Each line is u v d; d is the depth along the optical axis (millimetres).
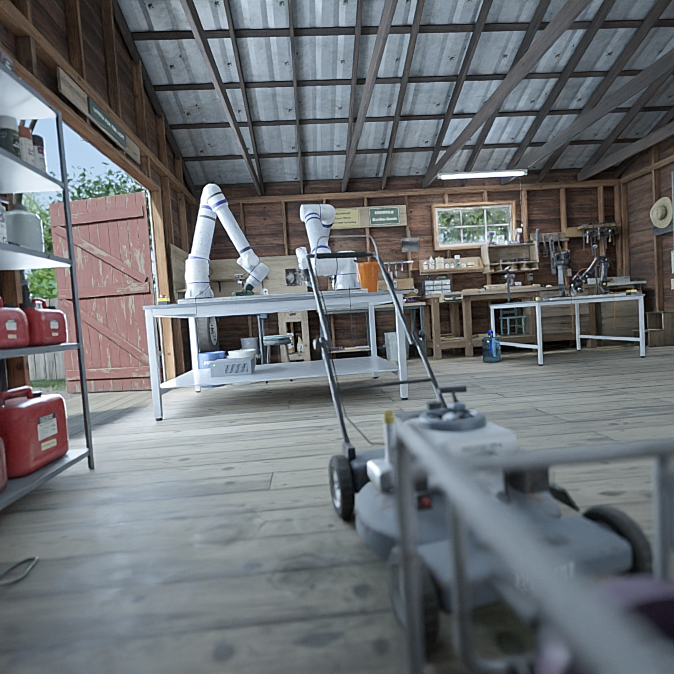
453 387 1295
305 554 1207
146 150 4285
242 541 1302
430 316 6569
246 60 4505
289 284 6235
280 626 929
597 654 160
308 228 3410
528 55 3325
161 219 4620
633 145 5472
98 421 3235
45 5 2836
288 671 808
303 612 968
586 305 6007
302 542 1273
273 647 870
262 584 1081
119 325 4721
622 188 6551
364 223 6338
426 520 1022
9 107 1914
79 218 4709
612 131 5871
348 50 4492
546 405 2798
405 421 505
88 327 4794
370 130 5553
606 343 6196
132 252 4642
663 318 5658
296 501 1567
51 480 1974
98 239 4707
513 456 570
